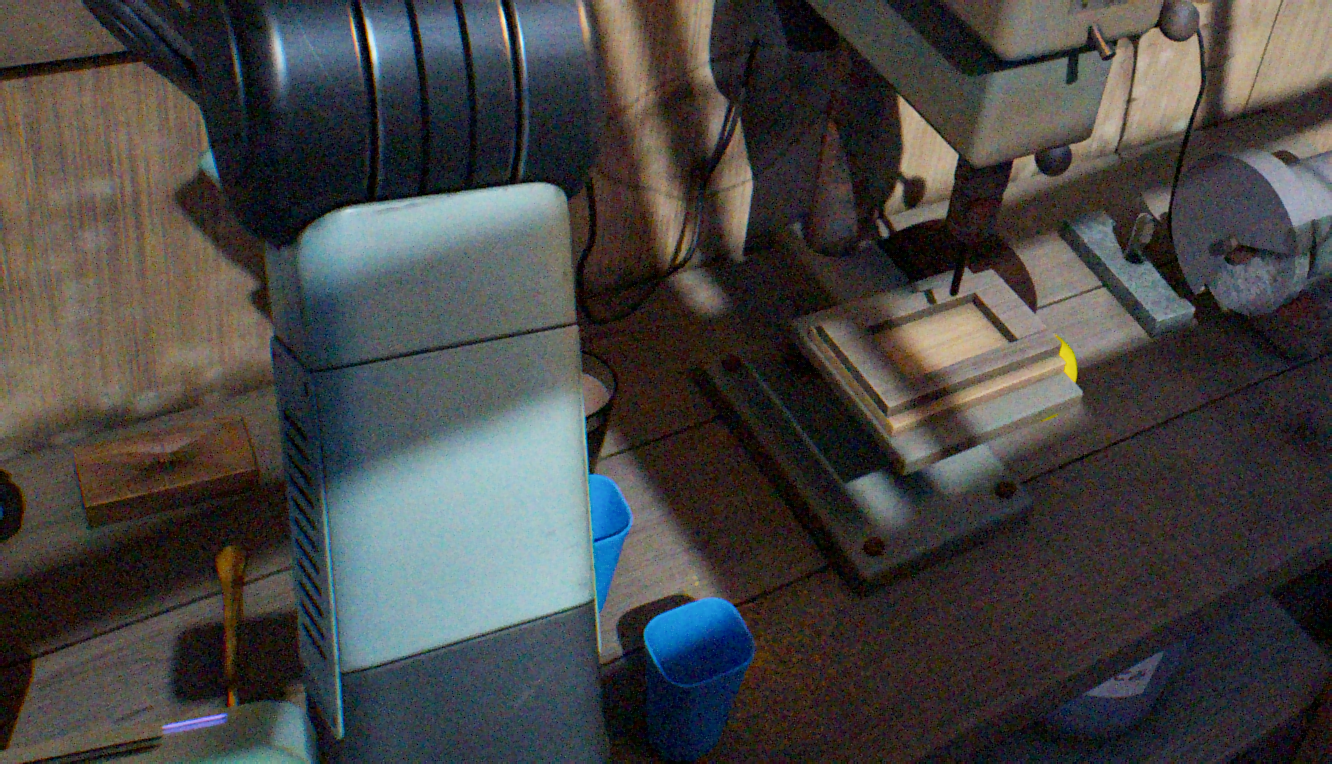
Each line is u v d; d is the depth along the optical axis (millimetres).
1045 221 1800
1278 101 2113
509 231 526
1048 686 1326
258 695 1169
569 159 531
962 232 1247
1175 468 1551
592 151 534
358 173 493
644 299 1436
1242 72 2021
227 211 1266
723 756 1209
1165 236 1833
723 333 1543
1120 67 1858
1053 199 1835
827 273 1391
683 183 1537
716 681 1144
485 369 528
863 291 1385
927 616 1348
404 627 526
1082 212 1829
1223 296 1663
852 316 1316
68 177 1178
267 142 477
